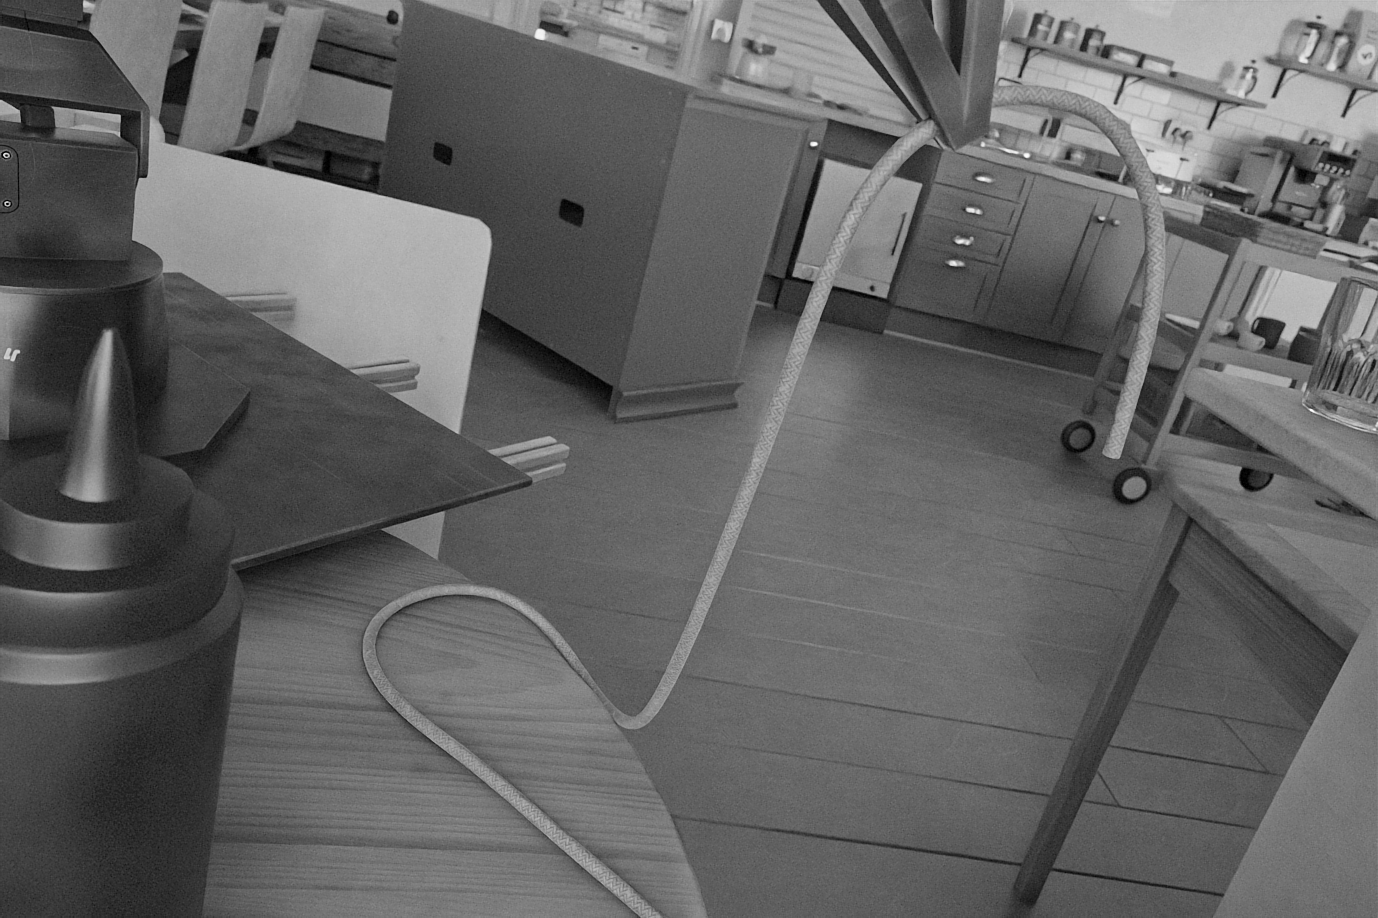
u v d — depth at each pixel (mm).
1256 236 3044
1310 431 577
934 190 4430
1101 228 4561
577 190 2800
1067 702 2002
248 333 694
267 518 483
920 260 4532
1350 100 5053
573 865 368
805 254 4485
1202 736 2015
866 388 3740
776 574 2191
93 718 187
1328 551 1164
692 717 1653
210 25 2276
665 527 2266
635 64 2856
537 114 2887
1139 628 1305
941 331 4727
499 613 504
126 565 191
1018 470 3291
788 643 1940
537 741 424
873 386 3790
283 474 526
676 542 2211
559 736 431
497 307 3077
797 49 4667
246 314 726
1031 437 3689
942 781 1665
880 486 2840
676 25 12824
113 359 188
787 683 1814
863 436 3213
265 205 844
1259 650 1104
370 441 587
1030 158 4405
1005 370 4603
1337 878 792
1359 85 4893
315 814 361
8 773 186
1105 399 3494
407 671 445
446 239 856
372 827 362
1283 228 3027
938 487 2952
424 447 597
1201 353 3061
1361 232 5011
